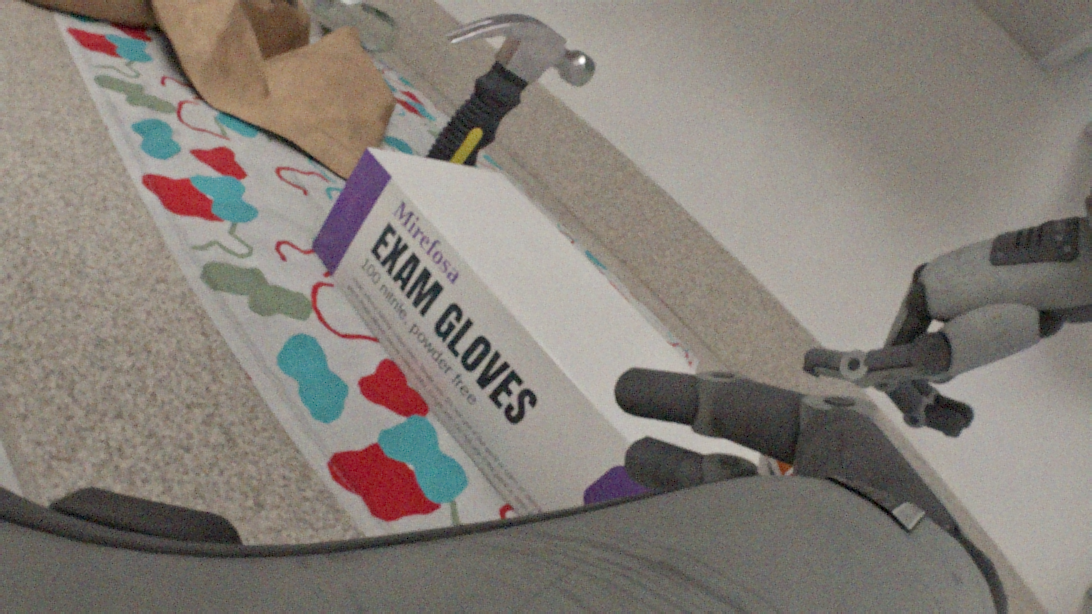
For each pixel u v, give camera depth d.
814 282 0.592
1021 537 0.505
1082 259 0.152
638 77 0.643
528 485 0.216
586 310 0.263
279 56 0.378
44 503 0.103
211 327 0.186
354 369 0.224
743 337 0.602
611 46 0.650
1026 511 0.501
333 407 0.200
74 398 0.127
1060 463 0.477
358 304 0.252
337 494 0.172
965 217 0.503
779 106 0.577
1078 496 0.466
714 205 0.630
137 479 0.126
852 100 0.539
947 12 0.470
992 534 0.523
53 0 0.237
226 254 0.219
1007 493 0.511
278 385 0.189
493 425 0.221
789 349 0.581
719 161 0.619
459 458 0.226
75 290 0.151
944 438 0.544
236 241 0.230
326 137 0.341
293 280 0.239
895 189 0.535
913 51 0.497
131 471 0.127
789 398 0.105
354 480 0.181
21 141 0.170
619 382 0.143
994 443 0.515
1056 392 0.474
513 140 0.686
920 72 0.499
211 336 0.183
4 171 0.155
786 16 0.553
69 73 0.221
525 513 0.218
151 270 0.183
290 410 0.185
